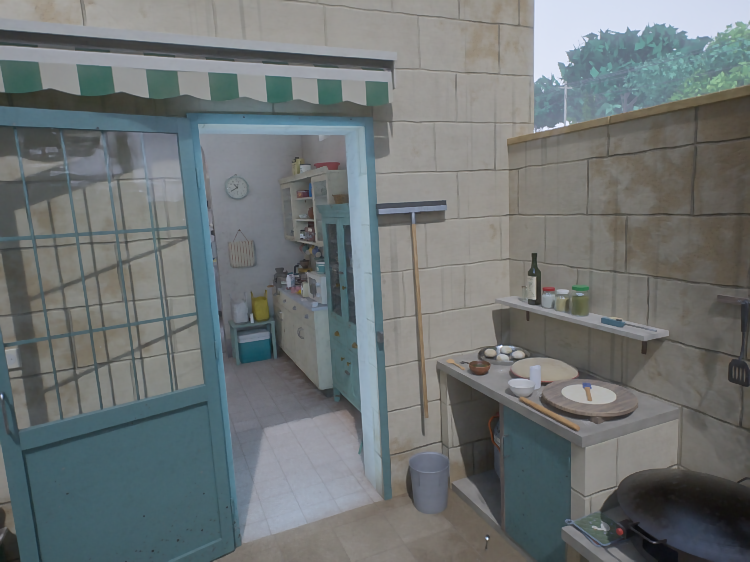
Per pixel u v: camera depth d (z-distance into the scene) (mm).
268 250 6160
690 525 1656
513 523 2519
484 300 3132
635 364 2389
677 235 2126
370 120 2672
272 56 2442
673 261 2155
